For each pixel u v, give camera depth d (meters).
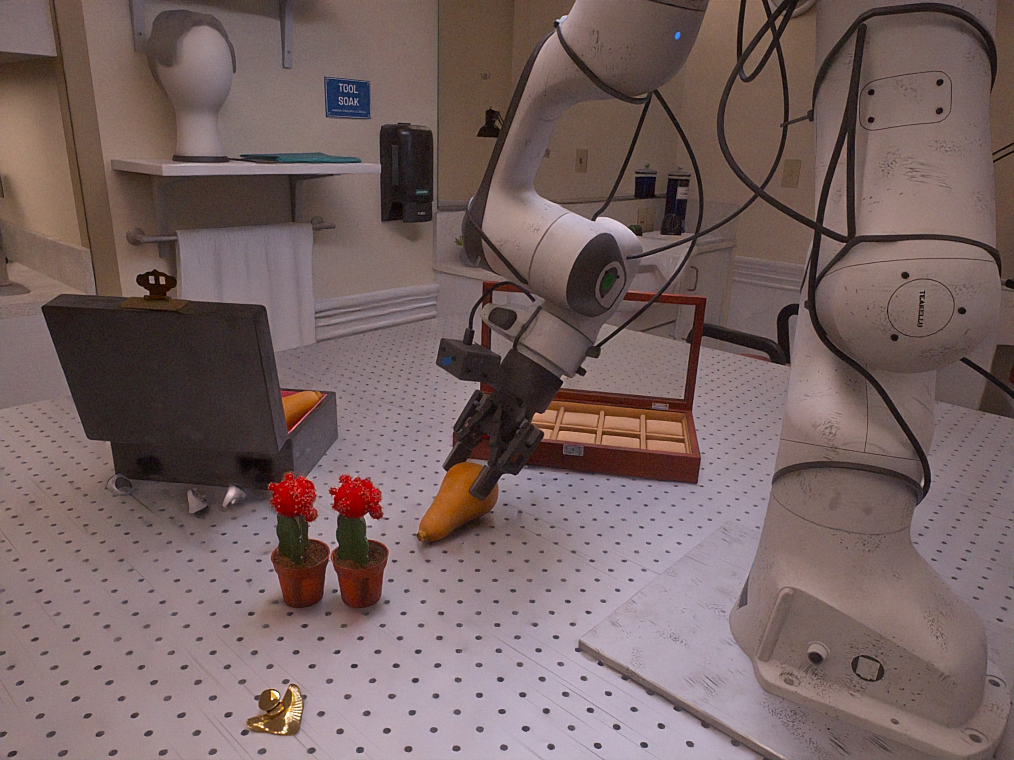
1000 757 0.534
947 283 0.414
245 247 1.745
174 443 0.840
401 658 0.615
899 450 0.526
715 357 1.532
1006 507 0.921
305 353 1.452
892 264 0.425
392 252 2.184
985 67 0.451
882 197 0.449
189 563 0.737
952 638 0.537
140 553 0.751
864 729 0.544
